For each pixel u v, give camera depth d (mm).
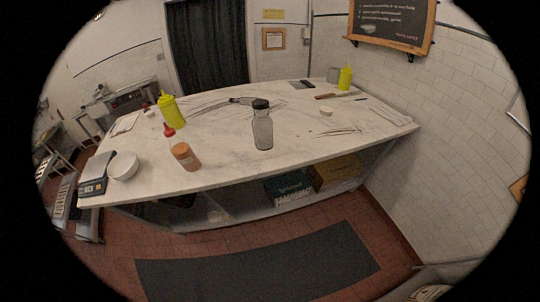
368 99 801
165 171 413
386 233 938
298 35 1839
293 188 927
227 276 694
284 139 527
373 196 1132
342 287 607
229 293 569
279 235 1005
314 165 1003
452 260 340
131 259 607
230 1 1235
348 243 915
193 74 2011
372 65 749
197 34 1518
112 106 1222
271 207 1008
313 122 603
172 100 488
